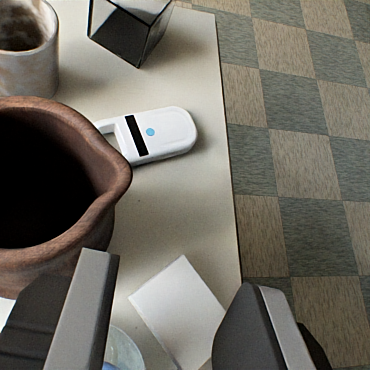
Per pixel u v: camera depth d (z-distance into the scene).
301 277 1.270
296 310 1.219
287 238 1.310
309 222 1.365
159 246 0.389
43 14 0.357
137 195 0.403
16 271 0.196
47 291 0.054
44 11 0.353
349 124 1.623
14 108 0.215
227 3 1.668
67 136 0.240
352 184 1.499
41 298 0.053
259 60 1.597
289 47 1.688
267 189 1.361
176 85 0.475
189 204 0.418
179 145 0.417
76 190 0.346
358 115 1.663
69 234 0.194
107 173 0.230
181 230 0.404
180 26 0.515
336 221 1.405
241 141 1.405
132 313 0.357
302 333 0.064
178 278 0.360
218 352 0.072
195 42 0.512
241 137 1.412
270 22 1.711
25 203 0.354
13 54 0.314
